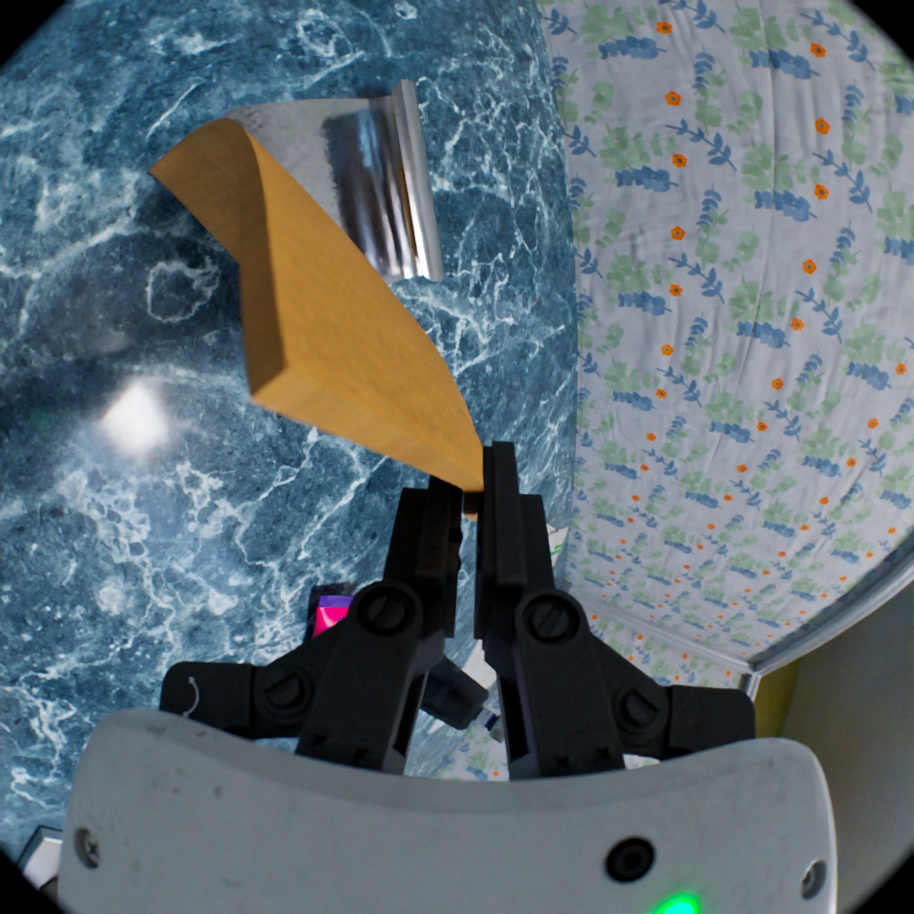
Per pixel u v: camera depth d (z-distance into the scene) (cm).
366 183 20.5
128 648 15.7
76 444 11.8
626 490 79.7
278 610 26.7
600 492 85.9
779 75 13.6
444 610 6.2
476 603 7.6
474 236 31.5
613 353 59.2
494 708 107.8
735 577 73.1
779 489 51.9
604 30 21.4
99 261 10.0
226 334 17.6
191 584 19.6
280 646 27.7
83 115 5.1
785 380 40.6
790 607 65.0
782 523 55.1
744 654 89.8
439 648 6.3
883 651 71.6
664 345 51.9
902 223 14.0
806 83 11.9
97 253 9.8
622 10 17.7
